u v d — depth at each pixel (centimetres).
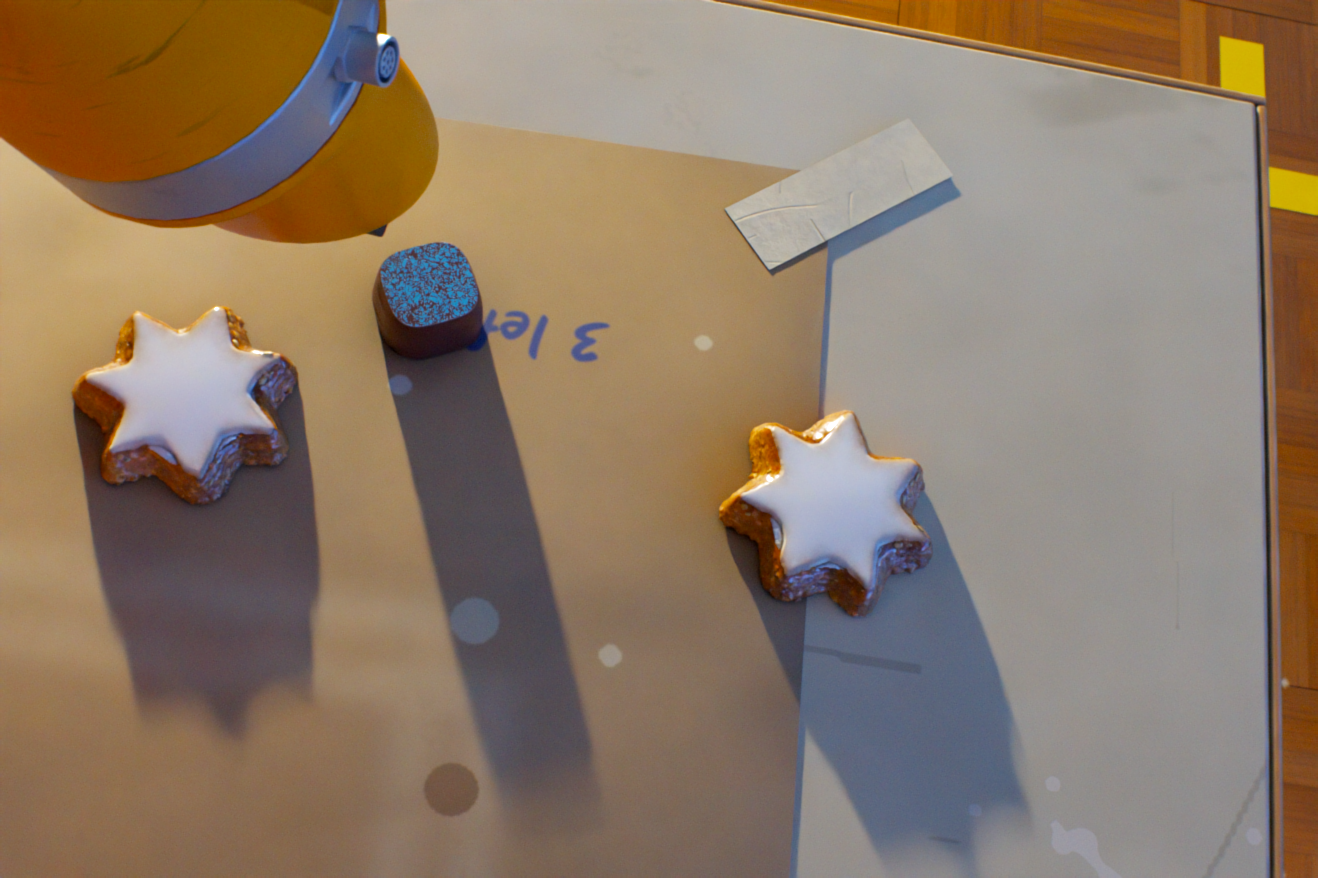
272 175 34.0
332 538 48.9
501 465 50.4
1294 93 156.9
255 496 49.1
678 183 54.9
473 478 50.1
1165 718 49.7
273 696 46.9
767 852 46.8
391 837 45.8
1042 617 50.5
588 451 50.9
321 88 33.5
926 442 52.3
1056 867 47.6
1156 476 52.8
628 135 55.5
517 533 49.6
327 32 32.6
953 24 155.4
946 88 57.7
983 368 53.6
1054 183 56.7
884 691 49.0
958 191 56.1
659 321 52.9
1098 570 51.3
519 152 54.7
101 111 29.7
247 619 47.7
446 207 53.6
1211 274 56.0
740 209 54.8
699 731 47.9
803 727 48.4
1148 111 58.3
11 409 49.3
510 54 56.2
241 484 49.2
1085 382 53.8
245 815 45.6
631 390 51.8
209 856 45.0
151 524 48.4
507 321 52.3
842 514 49.8
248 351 50.0
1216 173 57.6
